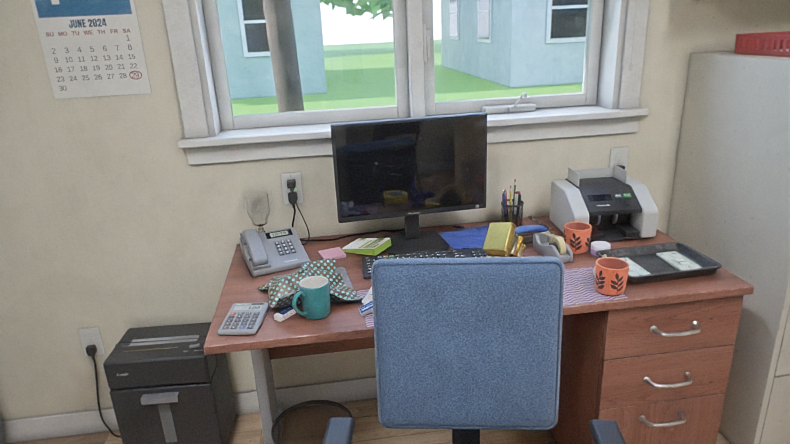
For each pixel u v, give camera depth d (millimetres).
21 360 2133
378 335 1328
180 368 1920
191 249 2080
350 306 1591
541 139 2125
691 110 2111
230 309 1567
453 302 1287
